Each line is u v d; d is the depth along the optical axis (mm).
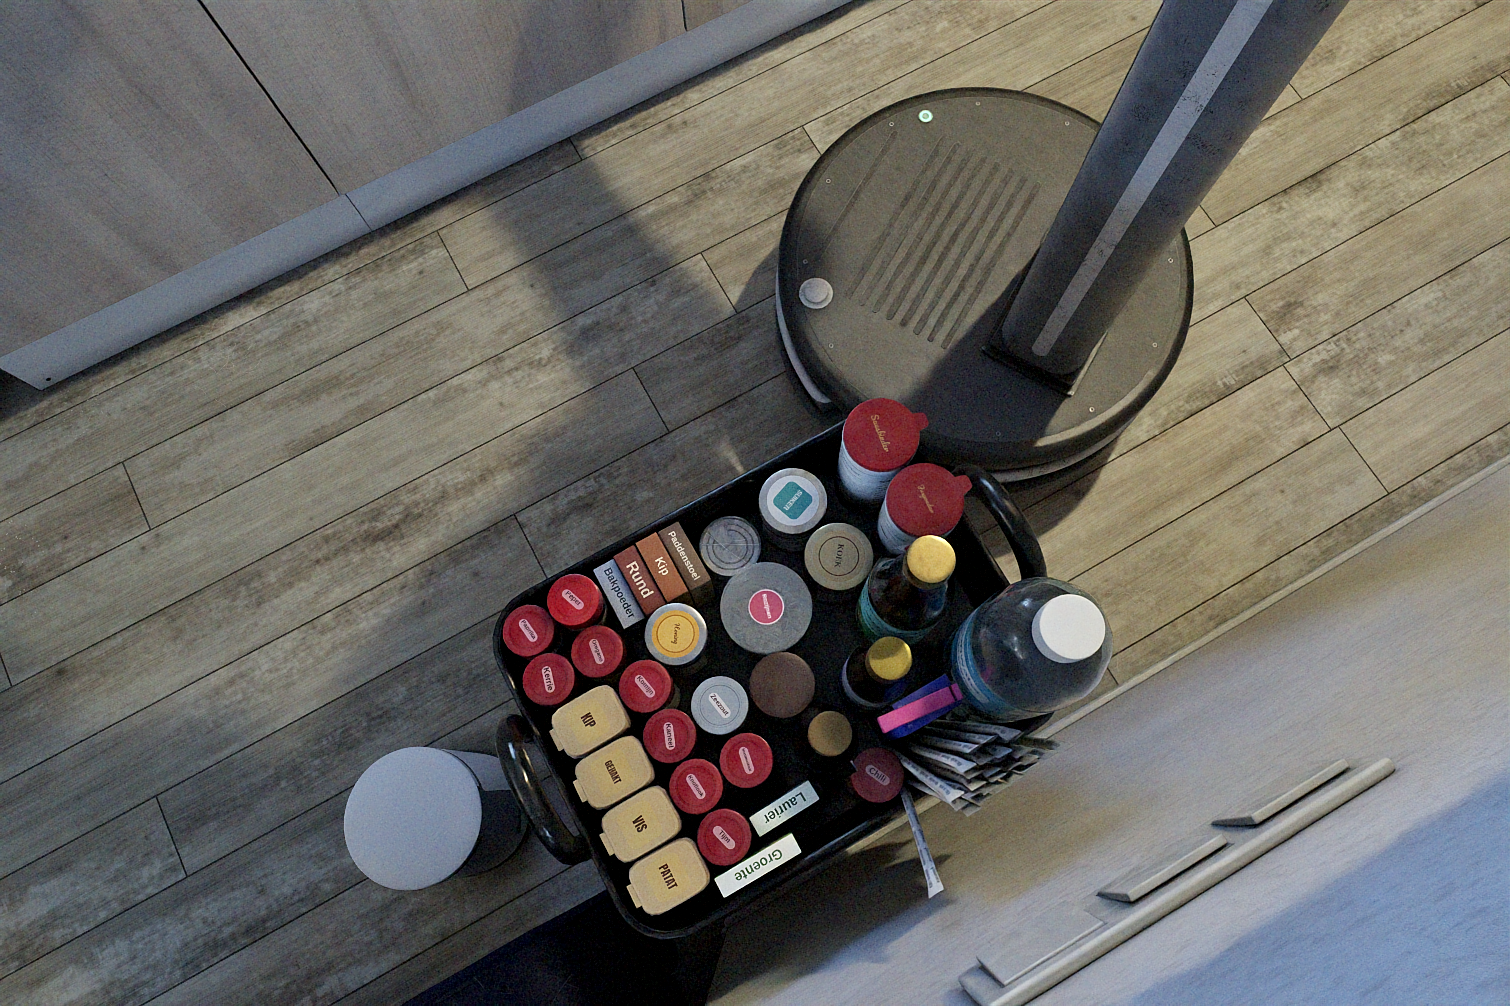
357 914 1508
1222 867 475
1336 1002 311
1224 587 1620
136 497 1677
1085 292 1205
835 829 875
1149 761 874
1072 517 1652
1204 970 389
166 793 1555
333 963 1491
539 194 1813
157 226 1466
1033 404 1425
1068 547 1640
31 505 1675
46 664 1607
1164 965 416
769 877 815
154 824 1543
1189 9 806
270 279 1770
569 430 1699
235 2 1227
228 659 1606
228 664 1606
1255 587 1620
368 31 1358
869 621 831
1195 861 488
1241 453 1677
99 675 1602
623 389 1717
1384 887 371
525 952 862
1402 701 603
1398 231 1778
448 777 1287
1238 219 1787
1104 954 469
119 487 1681
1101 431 1419
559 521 1659
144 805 1551
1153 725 1058
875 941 787
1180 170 956
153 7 1181
